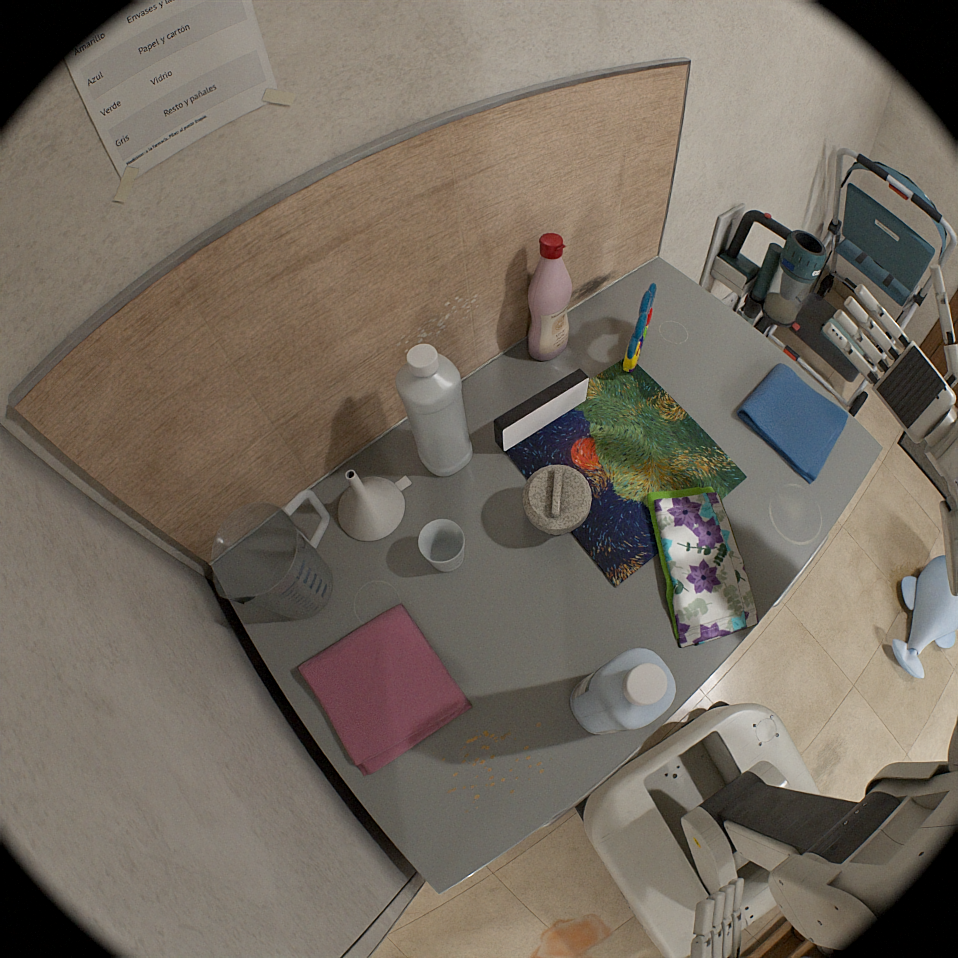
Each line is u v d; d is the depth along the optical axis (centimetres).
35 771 17.6
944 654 128.3
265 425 60.9
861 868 30.3
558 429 76.1
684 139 71.2
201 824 29.4
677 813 106.0
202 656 53.6
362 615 66.8
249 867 30.0
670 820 105.4
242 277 44.4
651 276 89.7
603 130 58.2
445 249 59.3
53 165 24.0
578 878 117.5
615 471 72.5
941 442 38.4
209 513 64.2
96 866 16.5
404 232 53.4
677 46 52.5
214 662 55.8
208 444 56.3
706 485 70.4
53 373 35.6
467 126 46.7
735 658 141.9
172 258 37.8
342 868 42.8
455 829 53.9
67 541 38.4
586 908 112.6
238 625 74.3
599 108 54.5
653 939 82.0
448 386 59.2
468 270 64.6
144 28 20.5
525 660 62.8
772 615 146.2
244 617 67.5
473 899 116.8
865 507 157.8
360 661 62.8
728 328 83.3
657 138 65.4
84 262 32.4
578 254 76.6
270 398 58.4
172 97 27.2
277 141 37.1
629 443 74.2
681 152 73.7
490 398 79.8
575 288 83.2
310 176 40.8
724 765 104.2
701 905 26.5
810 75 74.7
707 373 79.3
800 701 132.6
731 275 109.2
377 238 51.7
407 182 48.3
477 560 68.9
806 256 86.6
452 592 67.3
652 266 91.0
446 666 63.2
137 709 33.3
